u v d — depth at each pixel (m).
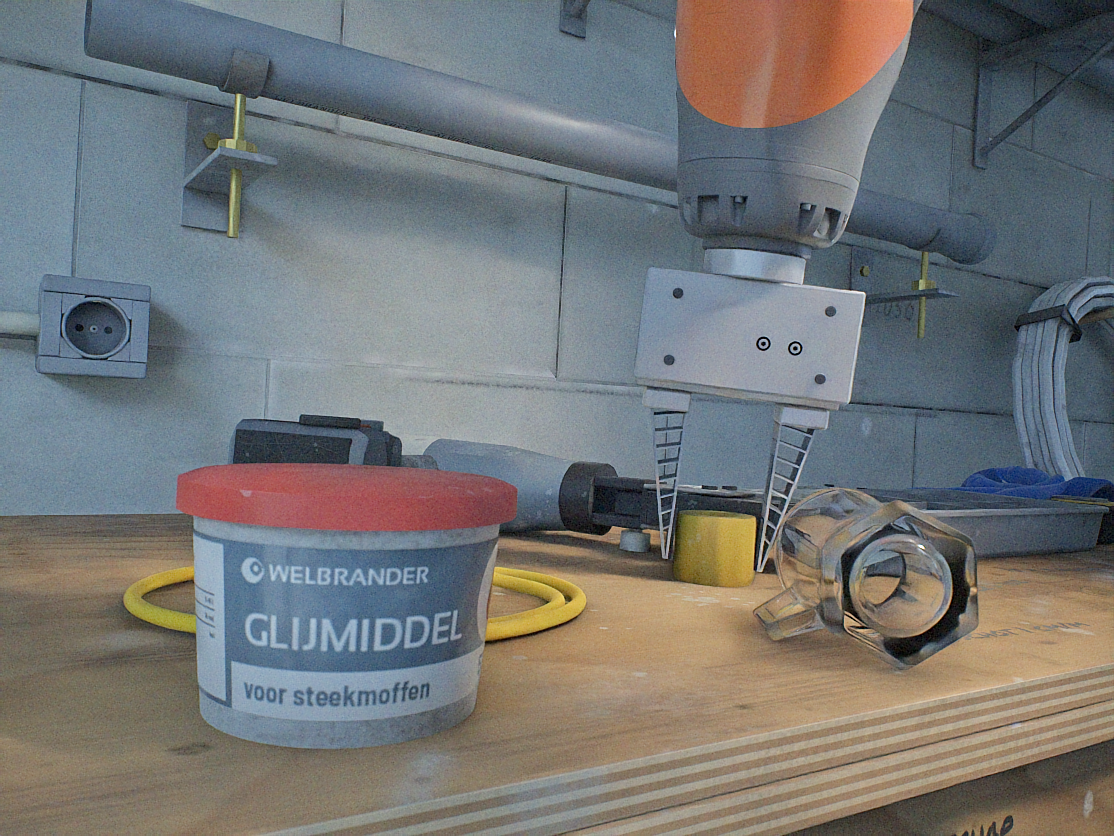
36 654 0.327
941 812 0.360
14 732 0.253
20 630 0.358
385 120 0.717
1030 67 1.372
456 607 0.269
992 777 0.379
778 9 0.464
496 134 0.758
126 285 0.670
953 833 0.365
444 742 0.263
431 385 0.856
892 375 1.219
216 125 0.740
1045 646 0.427
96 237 0.700
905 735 0.327
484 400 0.887
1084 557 0.766
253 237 0.763
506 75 0.889
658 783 0.265
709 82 0.492
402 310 0.837
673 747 0.269
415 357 0.846
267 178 0.768
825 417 0.533
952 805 0.364
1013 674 0.373
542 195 0.915
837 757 0.308
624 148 0.821
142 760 0.238
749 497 0.659
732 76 0.481
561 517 0.672
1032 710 0.372
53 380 0.687
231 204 0.659
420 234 0.845
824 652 0.393
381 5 0.818
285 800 0.219
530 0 0.901
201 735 0.258
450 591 0.267
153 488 0.727
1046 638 0.445
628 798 0.259
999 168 1.338
